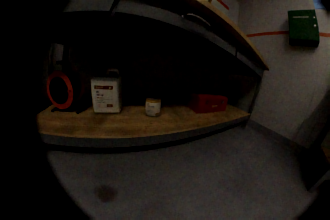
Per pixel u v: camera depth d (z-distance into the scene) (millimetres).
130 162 368
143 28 268
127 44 474
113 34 284
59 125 129
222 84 1463
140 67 759
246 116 956
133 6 166
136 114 494
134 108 562
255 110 1089
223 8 943
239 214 171
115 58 596
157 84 911
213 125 618
